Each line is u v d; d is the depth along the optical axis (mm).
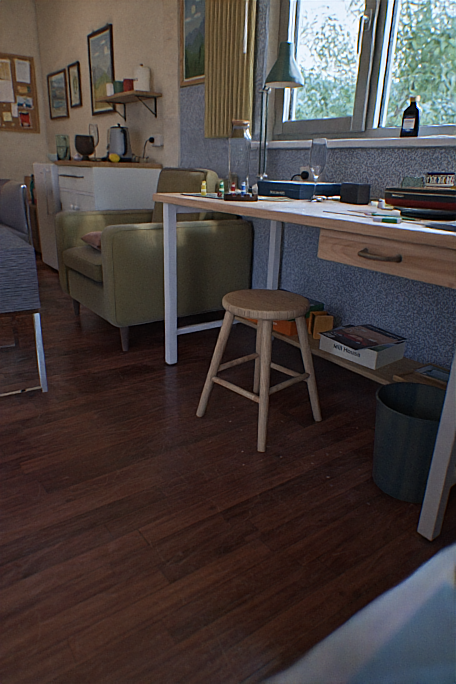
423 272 1061
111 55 3522
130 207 3172
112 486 1359
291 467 1472
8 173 4954
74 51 4095
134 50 3275
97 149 4069
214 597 1021
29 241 2990
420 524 1201
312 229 2238
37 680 847
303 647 921
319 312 2064
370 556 1143
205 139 2792
